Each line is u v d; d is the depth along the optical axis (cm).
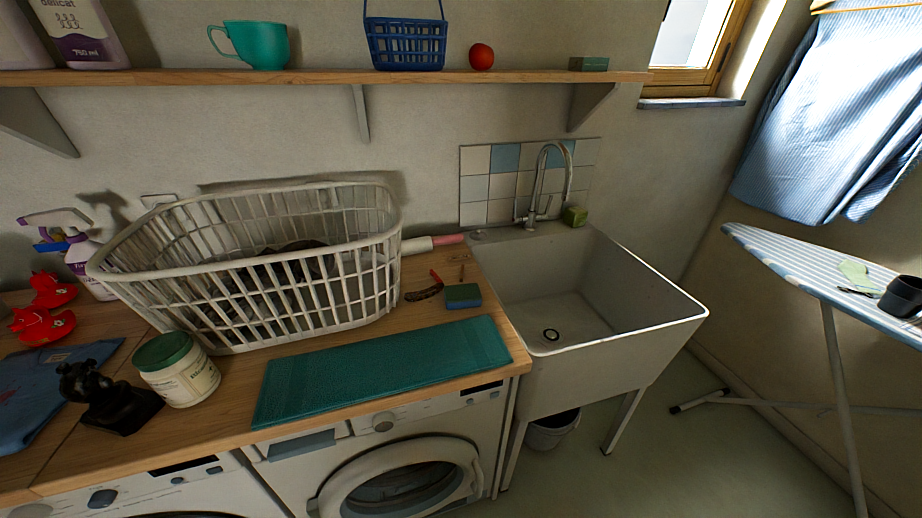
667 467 127.8
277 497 76.9
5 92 61.2
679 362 172.3
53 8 52.3
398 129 92.0
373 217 105.0
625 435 138.5
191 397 54.8
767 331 140.4
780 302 134.1
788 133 116.0
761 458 131.2
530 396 80.0
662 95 122.9
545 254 120.3
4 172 72.7
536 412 86.7
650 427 141.7
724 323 158.5
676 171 132.5
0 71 50.7
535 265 121.7
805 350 128.1
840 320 116.7
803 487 122.4
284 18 71.9
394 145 94.2
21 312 63.5
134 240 62.2
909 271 99.5
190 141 79.5
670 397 154.4
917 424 102.4
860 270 97.3
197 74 56.7
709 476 125.3
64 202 79.0
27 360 63.0
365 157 93.7
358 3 74.1
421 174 101.5
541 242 116.8
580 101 98.1
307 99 81.6
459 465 83.6
